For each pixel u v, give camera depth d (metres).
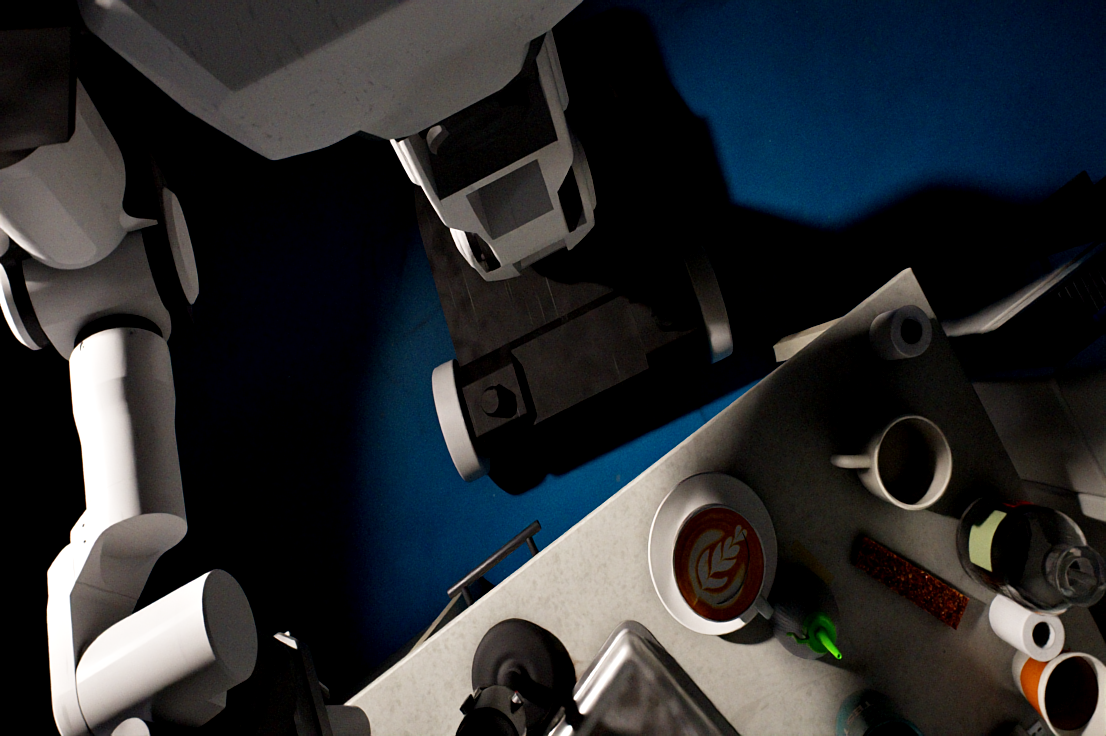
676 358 1.514
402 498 1.739
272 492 1.764
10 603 1.807
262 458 1.768
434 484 1.734
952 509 0.914
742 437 0.936
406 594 1.732
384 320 1.755
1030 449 0.940
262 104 0.397
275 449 1.766
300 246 1.776
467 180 0.840
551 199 0.949
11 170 0.469
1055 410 0.844
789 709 0.922
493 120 0.742
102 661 0.532
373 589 1.738
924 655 0.912
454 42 0.433
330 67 0.394
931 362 0.921
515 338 1.558
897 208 1.670
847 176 1.681
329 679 1.740
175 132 1.809
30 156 0.471
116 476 0.575
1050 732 0.898
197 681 0.529
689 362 1.696
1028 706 0.901
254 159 1.791
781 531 0.929
